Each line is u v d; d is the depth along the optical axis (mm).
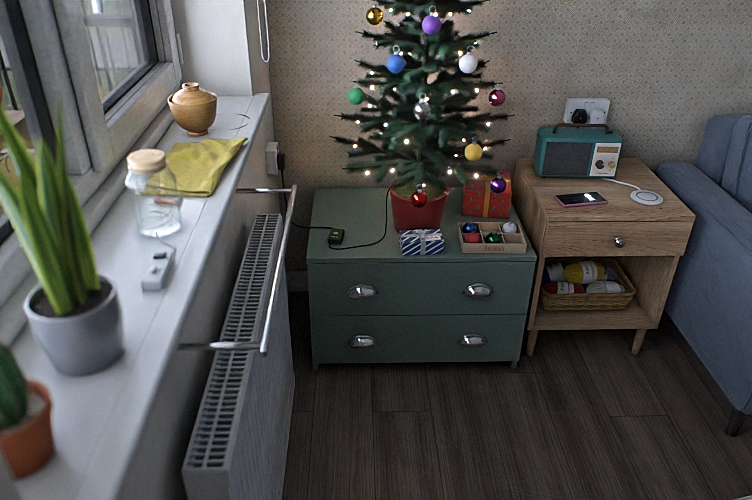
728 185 2128
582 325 2161
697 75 2177
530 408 2037
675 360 2244
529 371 2188
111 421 726
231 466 959
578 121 2191
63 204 701
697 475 1815
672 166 2250
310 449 1884
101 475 661
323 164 2313
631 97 2212
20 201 651
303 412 2013
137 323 884
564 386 2125
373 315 2042
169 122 1554
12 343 880
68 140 1084
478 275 1966
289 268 2547
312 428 1956
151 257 1034
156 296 940
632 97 2212
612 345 2312
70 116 1070
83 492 643
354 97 1717
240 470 1057
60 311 753
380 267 1940
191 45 1708
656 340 2339
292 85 2156
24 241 716
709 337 1950
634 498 1746
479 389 2110
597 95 2204
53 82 1031
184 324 905
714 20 2081
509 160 2325
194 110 1442
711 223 1946
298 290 2587
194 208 1186
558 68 2151
